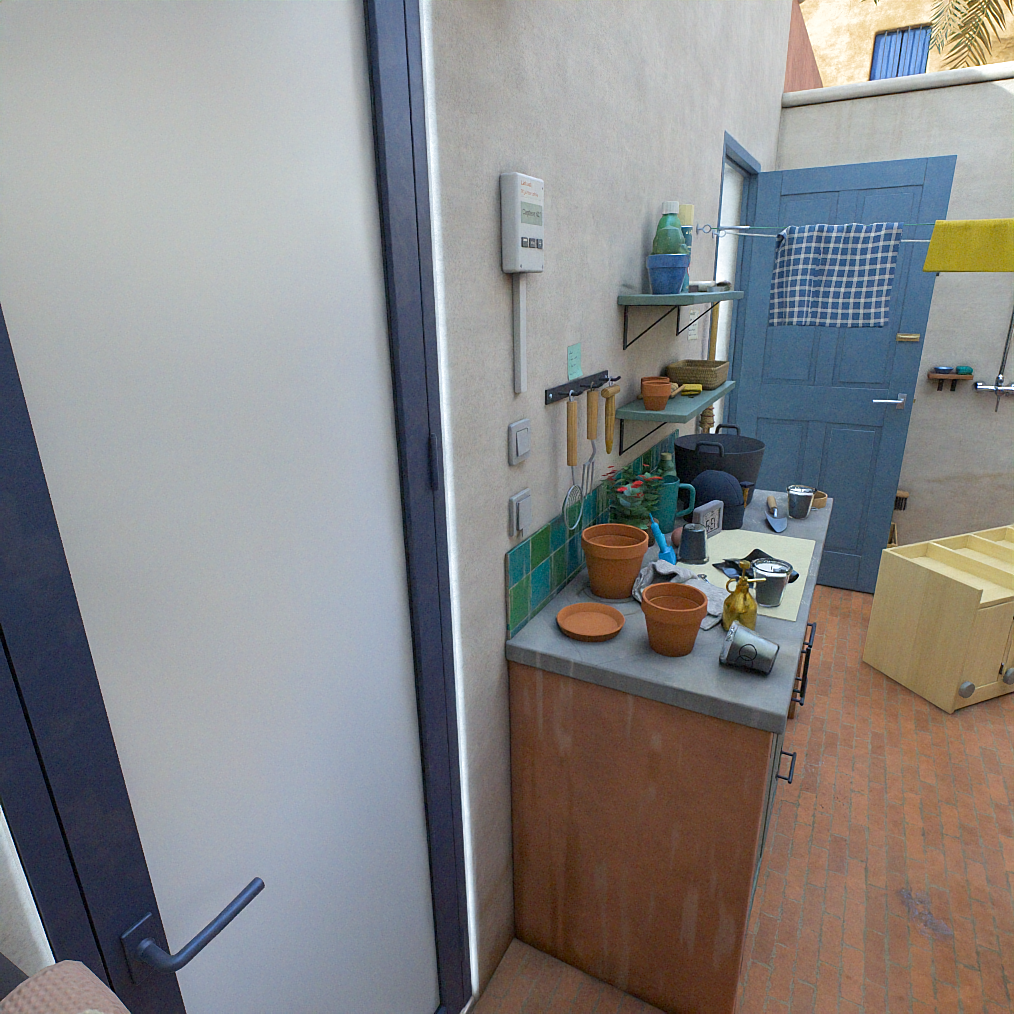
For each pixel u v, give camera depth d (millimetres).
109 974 678
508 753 1485
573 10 1264
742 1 2435
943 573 2471
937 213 2877
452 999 1428
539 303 1310
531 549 1419
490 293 1139
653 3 1634
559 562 1573
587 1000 1528
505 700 1431
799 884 1812
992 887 1788
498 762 1444
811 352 3281
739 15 2423
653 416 1745
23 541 550
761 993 1534
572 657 1321
